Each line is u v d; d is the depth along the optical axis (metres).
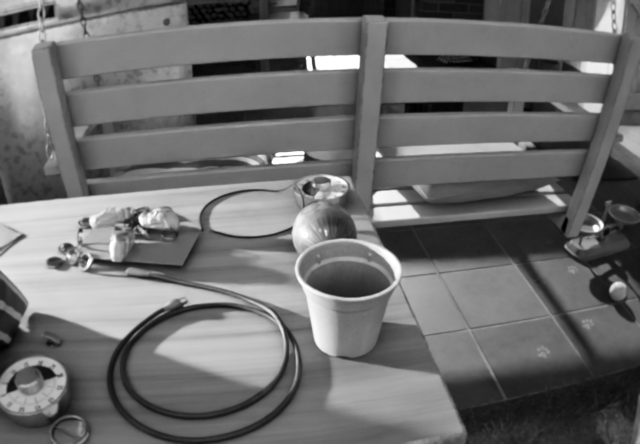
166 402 0.454
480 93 1.077
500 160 1.201
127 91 0.953
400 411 0.450
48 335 0.500
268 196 0.786
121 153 1.037
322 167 1.140
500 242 2.046
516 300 1.738
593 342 1.540
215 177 1.113
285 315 0.562
